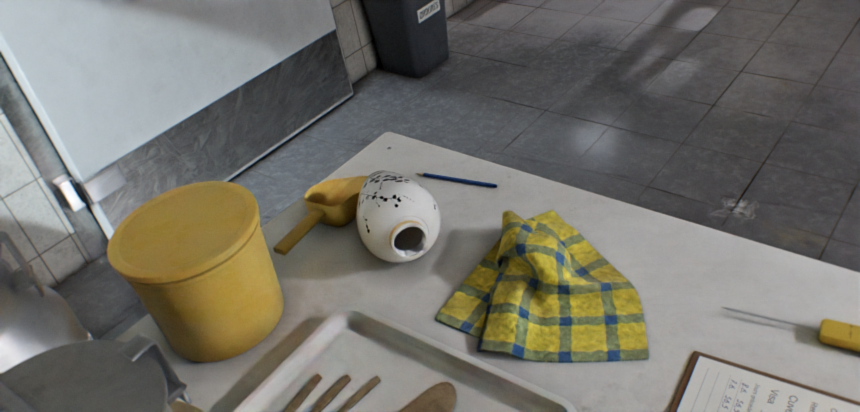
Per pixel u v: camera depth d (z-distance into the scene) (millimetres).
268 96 3004
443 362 983
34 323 770
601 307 1025
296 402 964
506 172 1324
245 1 2790
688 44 3340
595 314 1016
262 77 2953
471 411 918
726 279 1038
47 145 2437
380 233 1094
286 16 2966
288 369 999
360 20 3443
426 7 3315
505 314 1016
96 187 2504
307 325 1087
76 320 836
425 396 941
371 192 1124
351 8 3375
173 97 2659
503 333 994
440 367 981
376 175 1190
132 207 2649
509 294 1040
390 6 3261
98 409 553
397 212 1088
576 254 1118
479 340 1005
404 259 1130
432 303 1086
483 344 995
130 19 2450
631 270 1080
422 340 997
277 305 1093
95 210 2580
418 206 1099
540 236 1080
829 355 911
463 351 1003
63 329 795
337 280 1157
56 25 2266
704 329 972
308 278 1171
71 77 2347
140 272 941
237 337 1037
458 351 972
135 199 2650
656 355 950
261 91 2968
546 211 1219
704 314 993
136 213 1052
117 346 606
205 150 2832
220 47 2759
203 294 969
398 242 1202
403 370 987
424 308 1080
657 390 907
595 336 985
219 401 995
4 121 2313
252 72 2908
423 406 927
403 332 1014
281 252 1178
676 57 3260
